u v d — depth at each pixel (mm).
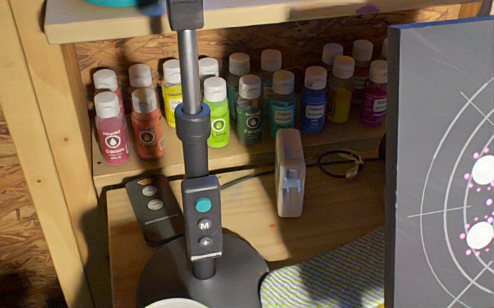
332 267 582
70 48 677
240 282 552
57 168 673
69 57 652
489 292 412
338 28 810
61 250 758
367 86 751
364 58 785
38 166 664
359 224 643
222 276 552
